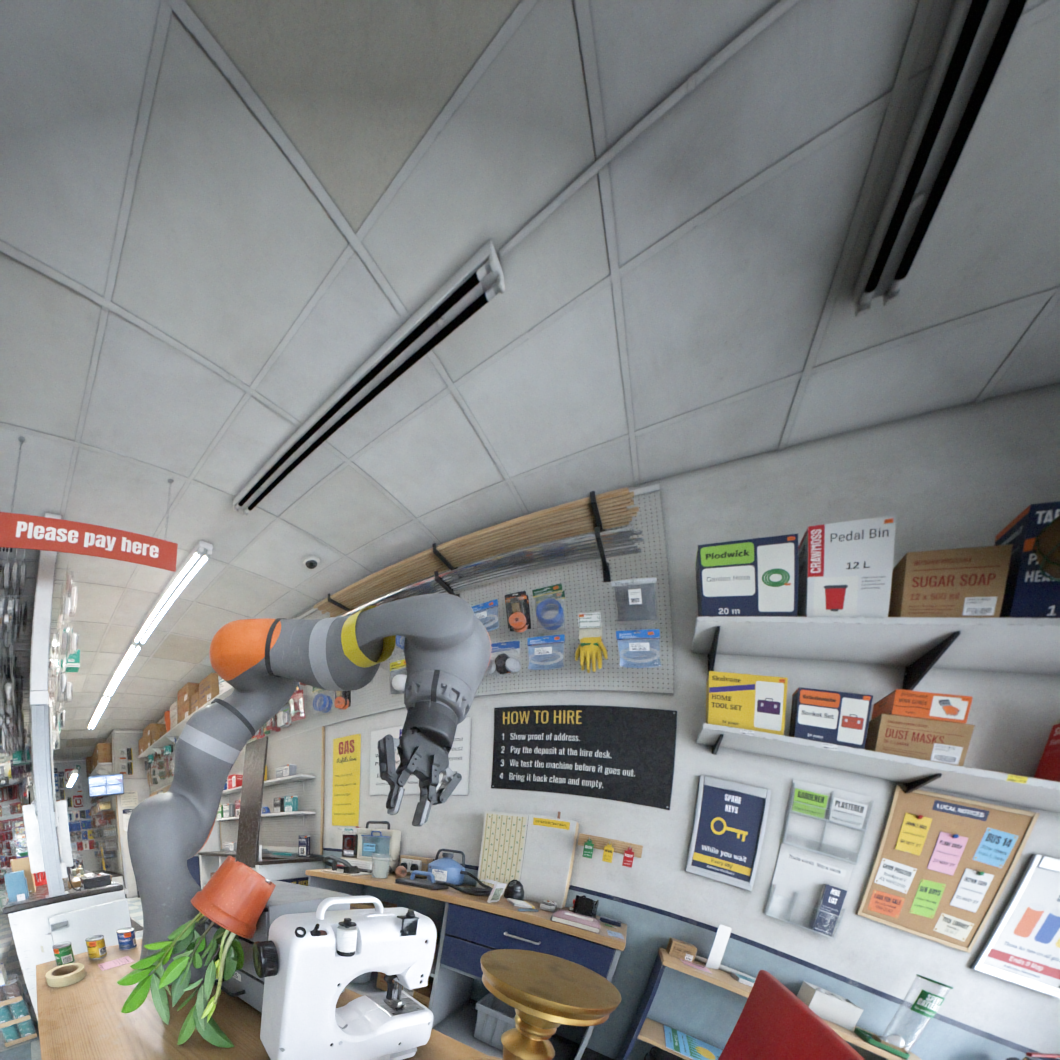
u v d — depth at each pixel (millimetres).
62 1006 705
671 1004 1206
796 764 440
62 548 673
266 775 3103
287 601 1959
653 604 539
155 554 907
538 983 162
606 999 144
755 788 618
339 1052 487
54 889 1727
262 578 1640
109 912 1906
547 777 1416
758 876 727
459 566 1137
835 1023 457
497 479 554
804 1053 68
